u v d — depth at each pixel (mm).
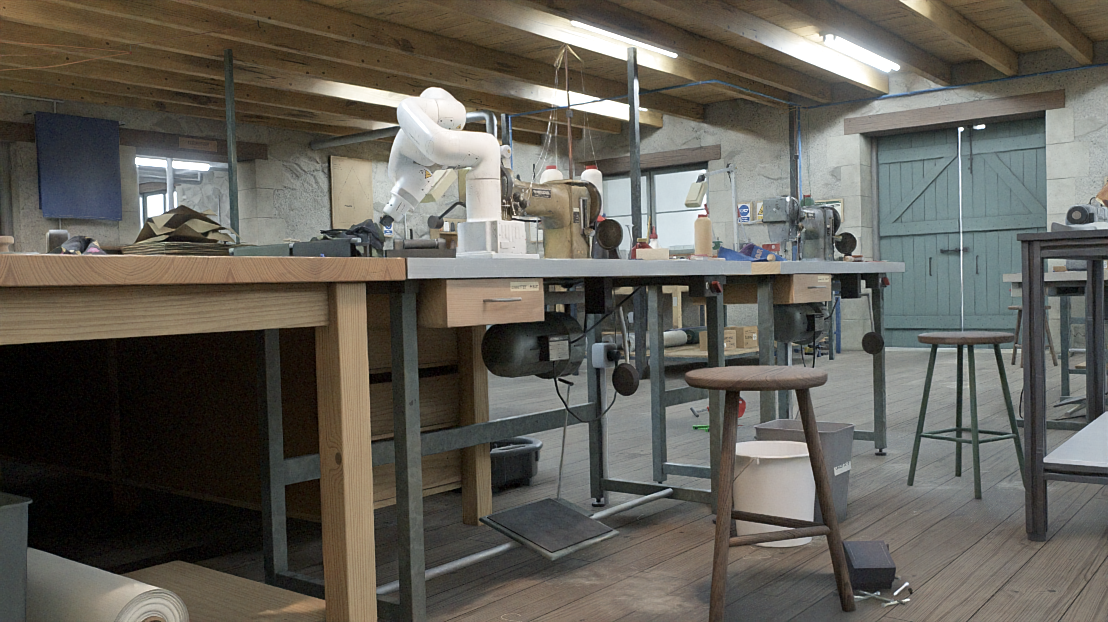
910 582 2407
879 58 8967
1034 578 2410
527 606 2309
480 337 3118
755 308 11111
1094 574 2428
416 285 2005
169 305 1555
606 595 2374
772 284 3317
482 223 2188
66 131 9116
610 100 10007
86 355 3497
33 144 9001
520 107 10628
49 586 1699
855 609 2203
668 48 7887
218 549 2916
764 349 3306
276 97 9684
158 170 17811
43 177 8950
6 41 7096
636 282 3197
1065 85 9063
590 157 12455
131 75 8508
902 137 10404
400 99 10069
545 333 2751
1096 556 2582
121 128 9656
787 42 8176
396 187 2537
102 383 3433
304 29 7010
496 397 6844
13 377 3874
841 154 10411
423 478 3021
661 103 10695
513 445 3704
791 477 2732
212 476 3029
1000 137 9802
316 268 1732
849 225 10388
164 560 2810
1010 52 9073
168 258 1511
